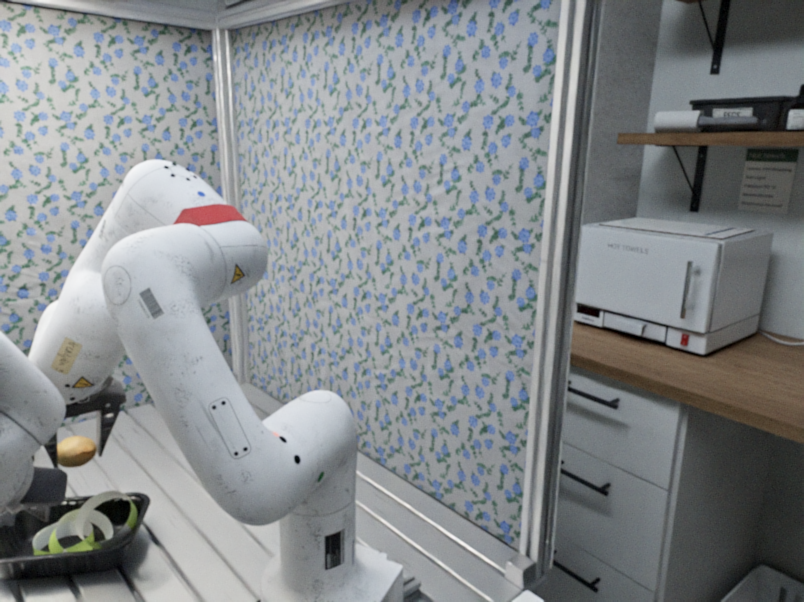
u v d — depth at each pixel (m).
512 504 0.859
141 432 1.188
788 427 1.097
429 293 0.919
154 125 1.205
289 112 1.127
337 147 1.034
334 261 1.095
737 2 1.567
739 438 1.494
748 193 1.605
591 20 0.647
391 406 1.036
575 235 0.706
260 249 0.610
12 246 1.091
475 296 0.849
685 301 1.352
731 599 1.578
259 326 1.355
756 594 1.701
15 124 1.058
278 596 0.633
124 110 1.165
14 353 0.498
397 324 0.988
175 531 0.896
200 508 0.950
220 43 1.228
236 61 1.242
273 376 1.343
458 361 0.895
